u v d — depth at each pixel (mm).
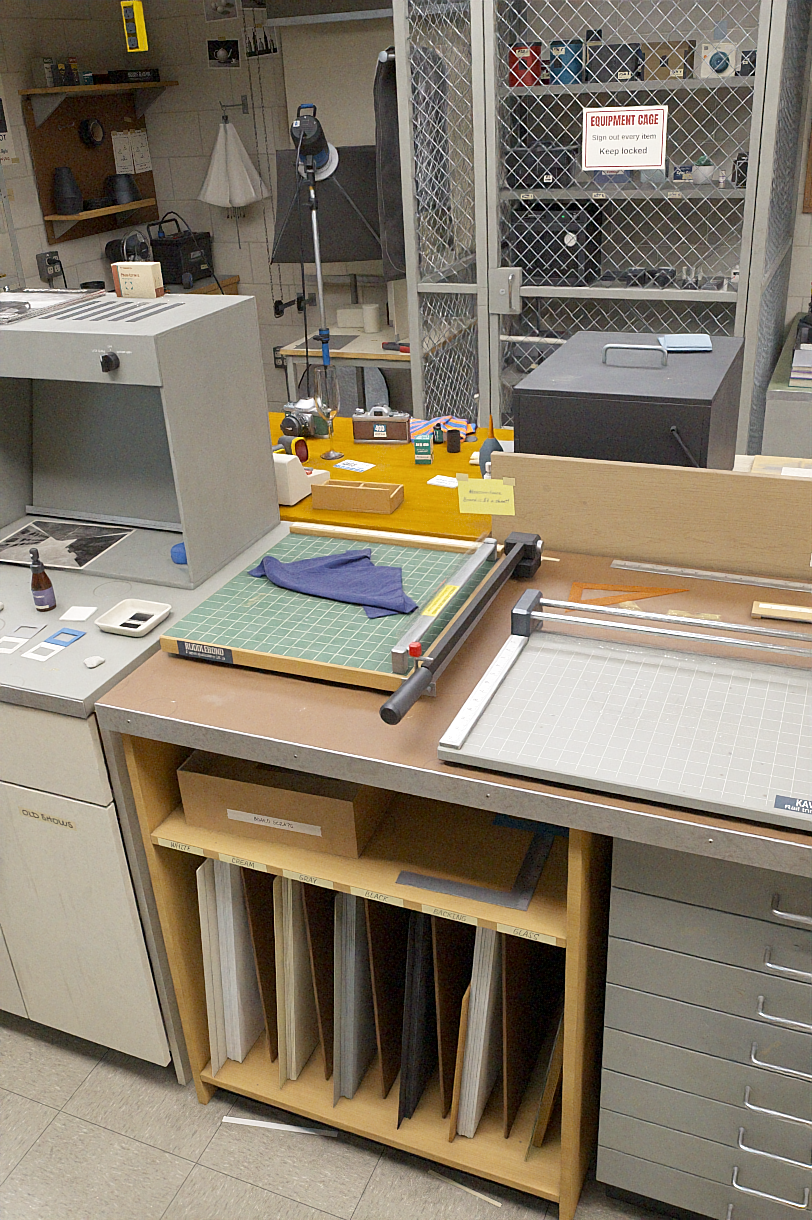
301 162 3998
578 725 1406
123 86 4652
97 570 1984
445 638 1546
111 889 1774
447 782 1375
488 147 3407
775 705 1424
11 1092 2031
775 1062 1437
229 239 5289
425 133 3479
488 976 1604
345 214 4105
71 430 2206
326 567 1850
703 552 1875
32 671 1673
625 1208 1761
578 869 1380
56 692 1610
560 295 3527
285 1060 1895
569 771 1316
